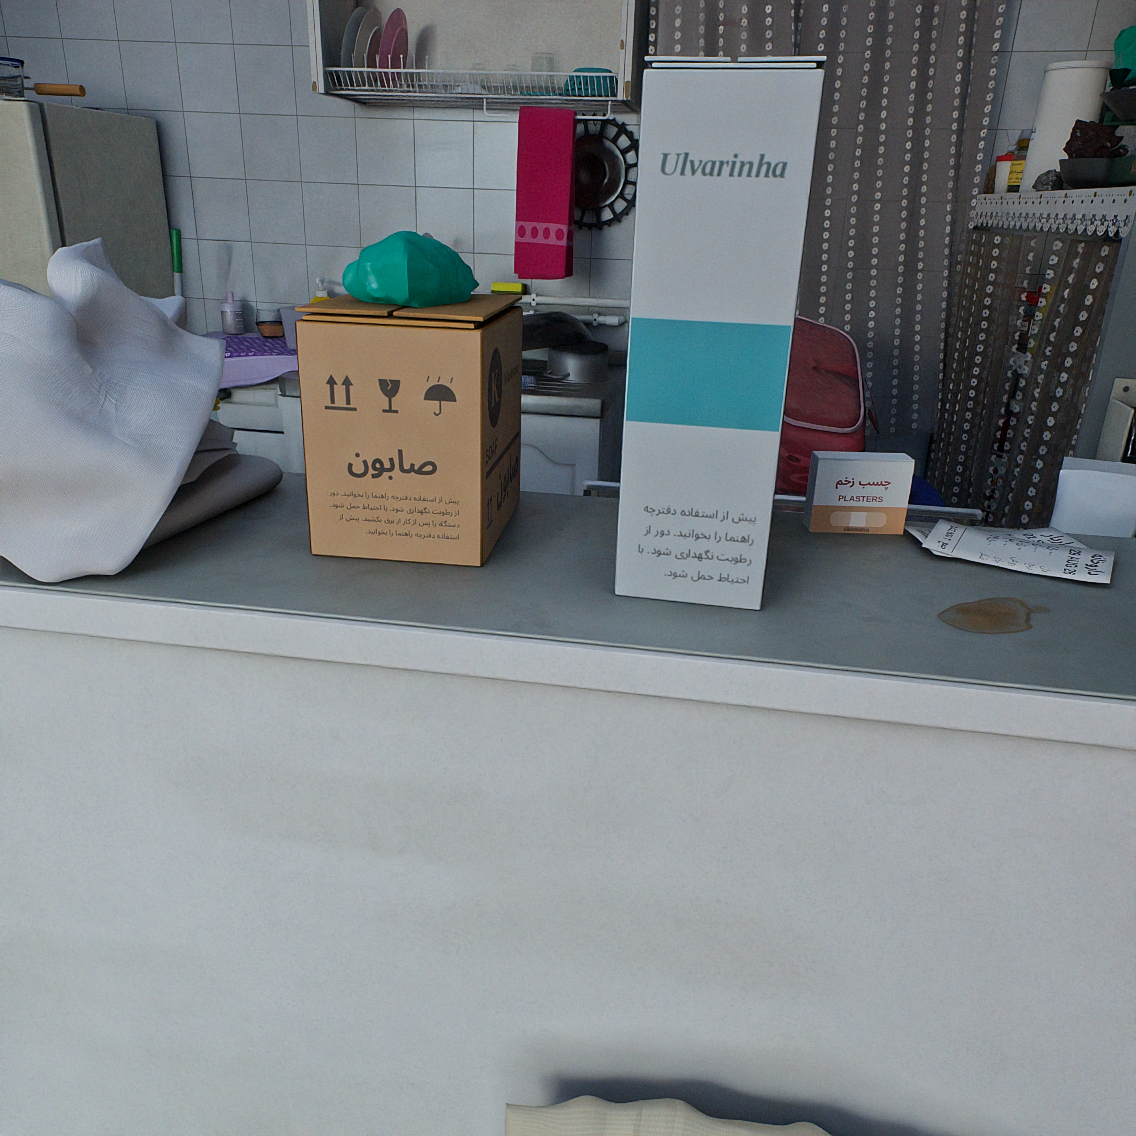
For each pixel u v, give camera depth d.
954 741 0.594
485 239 2.730
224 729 0.683
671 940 0.682
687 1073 0.721
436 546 0.717
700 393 0.616
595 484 1.497
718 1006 0.694
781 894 0.653
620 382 2.572
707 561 0.653
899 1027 0.674
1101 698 0.563
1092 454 1.540
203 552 0.730
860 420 1.825
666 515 0.648
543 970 0.710
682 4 2.279
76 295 0.710
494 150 2.645
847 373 1.959
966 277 2.414
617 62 2.514
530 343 2.465
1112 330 1.475
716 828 0.644
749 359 0.603
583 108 2.564
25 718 0.709
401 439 0.691
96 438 0.661
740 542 0.644
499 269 2.752
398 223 2.755
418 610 0.641
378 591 0.670
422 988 0.736
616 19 2.481
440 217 2.730
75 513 0.668
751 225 0.576
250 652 0.649
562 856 0.673
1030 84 2.391
